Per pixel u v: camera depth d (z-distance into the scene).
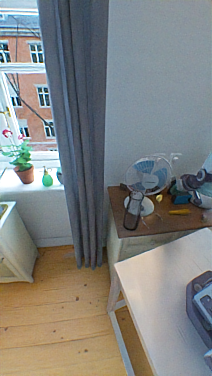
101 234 1.052
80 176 0.705
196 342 0.343
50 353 0.799
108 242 1.197
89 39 0.477
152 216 0.752
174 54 0.600
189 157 0.959
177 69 0.638
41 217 1.176
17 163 0.883
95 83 0.488
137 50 0.575
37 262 1.280
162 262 0.533
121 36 0.540
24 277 1.036
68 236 1.387
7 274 1.065
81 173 0.697
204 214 0.781
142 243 0.758
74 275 1.208
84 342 0.855
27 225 1.210
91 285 1.150
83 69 0.462
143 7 0.493
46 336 0.865
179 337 0.353
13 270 0.950
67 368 0.750
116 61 0.590
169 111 0.753
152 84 0.663
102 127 0.586
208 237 0.637
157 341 0.346
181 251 0.574
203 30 0.556
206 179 0.439
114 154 0.862
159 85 0.670
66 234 1.366
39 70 0.818
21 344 0.819
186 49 0.593
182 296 0.437
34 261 1.185
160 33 0.549
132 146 0.848
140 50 0.577
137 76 0.635
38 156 1.131
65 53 0.435
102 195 0.826
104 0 0.361
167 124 0.796
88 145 0.626
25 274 1.008
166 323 0.379
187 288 0.448
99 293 1.103
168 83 0.670
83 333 0.893
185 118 0.789
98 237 1.067
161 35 0.553
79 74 0.465
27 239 1.084
